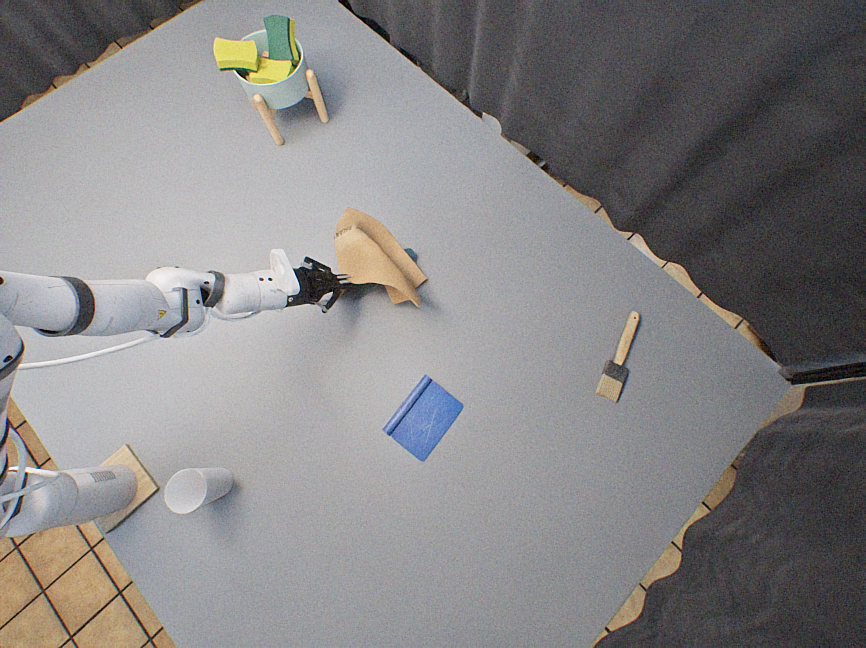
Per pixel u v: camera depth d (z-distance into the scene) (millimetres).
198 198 996
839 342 751
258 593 756
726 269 840
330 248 960
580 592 760
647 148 790
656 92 697
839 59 504
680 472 821
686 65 637
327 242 964
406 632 740
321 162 1028
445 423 842
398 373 876
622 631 730
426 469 820
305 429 841
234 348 889
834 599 494
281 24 886
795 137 587
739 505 758
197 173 1017
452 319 911
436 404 847
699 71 630
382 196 1001
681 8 580
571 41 748
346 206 992
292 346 891
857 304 695
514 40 850
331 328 904
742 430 846
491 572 768
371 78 1106
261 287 677
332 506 800
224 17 1167
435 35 1009
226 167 1022
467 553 777
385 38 1827
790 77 549
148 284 524
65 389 862
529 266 949
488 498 805
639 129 775
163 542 780
